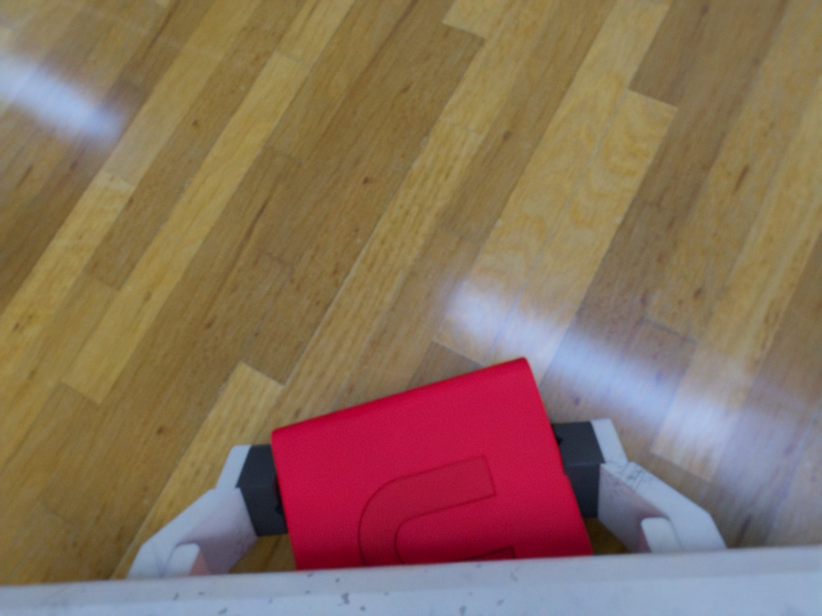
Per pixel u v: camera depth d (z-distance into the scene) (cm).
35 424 19.2
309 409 18.1
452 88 20.2
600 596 10.0
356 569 11.2
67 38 23.2
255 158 20.6
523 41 20.3
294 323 18.9
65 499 18.4
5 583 18.0
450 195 19.2
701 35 19.4
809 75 18.5
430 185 19.4
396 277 18.8
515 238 18.5
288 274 19.3
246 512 14.9
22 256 20.9
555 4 20.5
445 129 19.8
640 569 10.4
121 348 19.5
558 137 19.2
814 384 16.3
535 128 19.4
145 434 18.6
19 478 18.8
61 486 18.6
